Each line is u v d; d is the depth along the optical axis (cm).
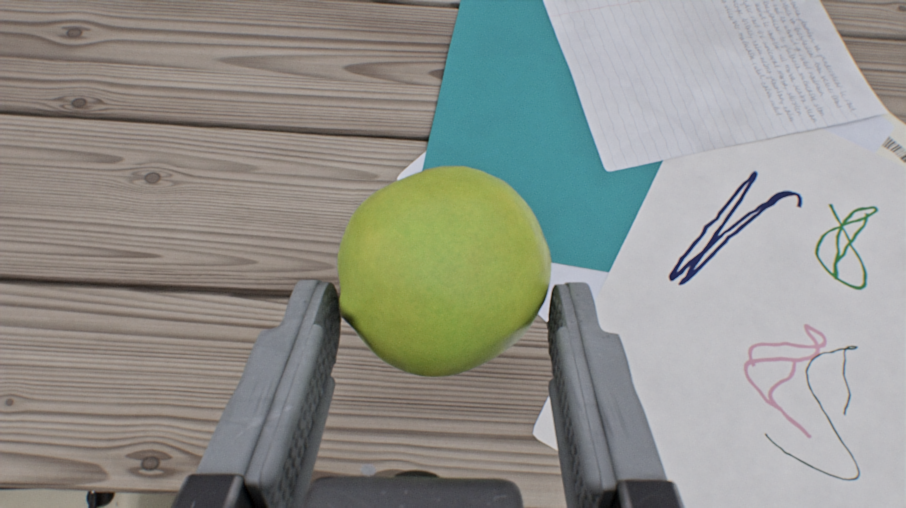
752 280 31.4
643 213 32.4
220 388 28.5
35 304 29.5
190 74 34.5
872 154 34.6
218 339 29.3
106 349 28.9
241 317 29.7
